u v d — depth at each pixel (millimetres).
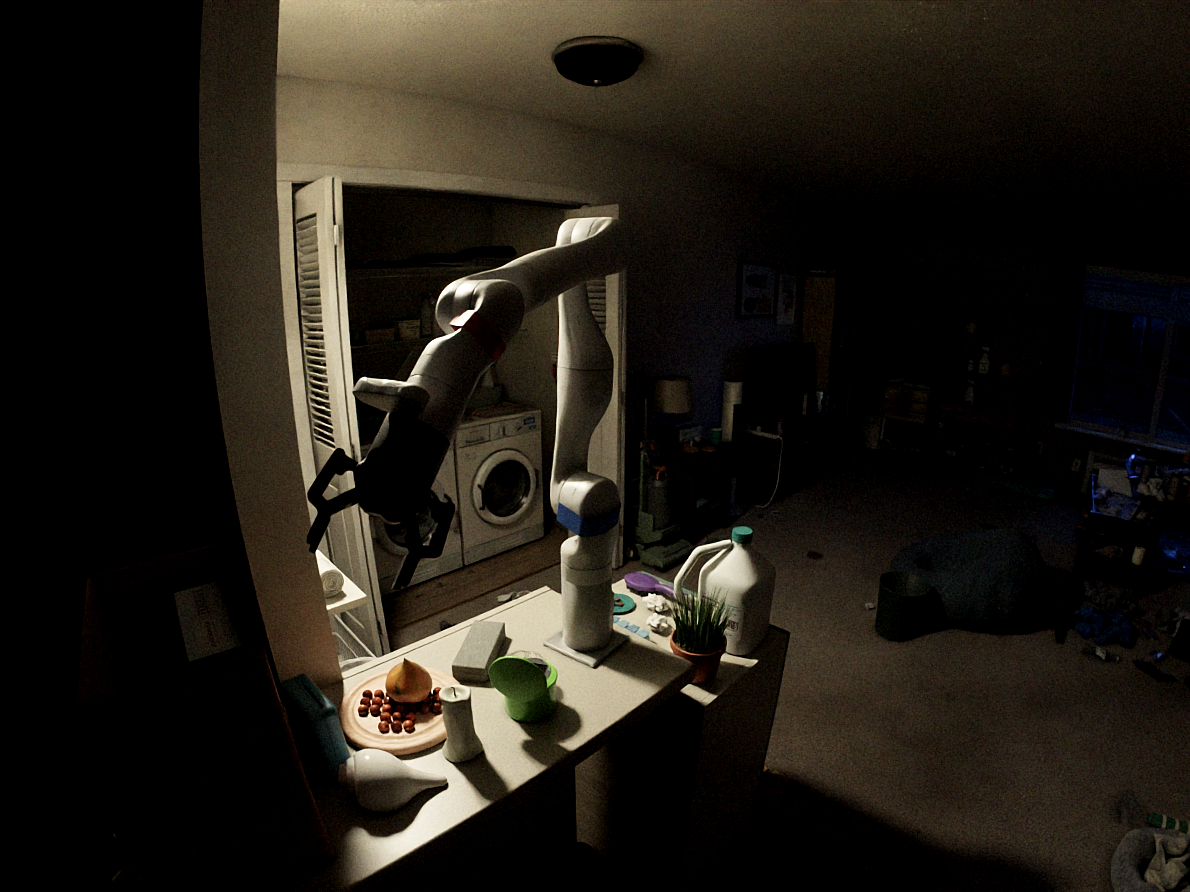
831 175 3711
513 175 2604
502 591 3088
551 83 2135
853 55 1654
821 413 4925
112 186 1475
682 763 1125
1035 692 2069
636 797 1265
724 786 1240
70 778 428
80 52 1189
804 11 1386
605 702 923
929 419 5124
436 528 585
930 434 5484
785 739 1990
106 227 1499
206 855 488
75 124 1327
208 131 621
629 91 2238
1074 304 4150
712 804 1219
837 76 1872
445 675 960
